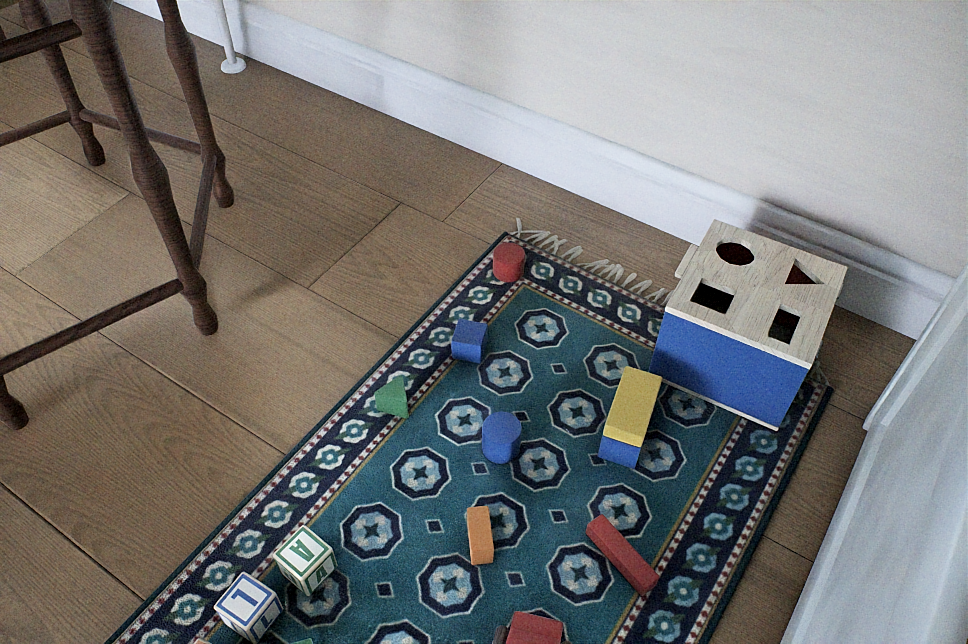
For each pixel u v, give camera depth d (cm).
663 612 73.3
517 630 68.2
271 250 104.2
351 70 121.6
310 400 89.1
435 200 110.7
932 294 90.7
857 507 69.5
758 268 85.2
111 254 103.5
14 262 102.5
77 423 86.7
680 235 106.1
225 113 123.5
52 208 109.2
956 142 79.4
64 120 108.1
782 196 95.1
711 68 89.6
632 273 101.9
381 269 102.1
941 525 37.8
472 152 117.6
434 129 119.7
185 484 82.1
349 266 102.4
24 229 106.5
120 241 105.1
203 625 72.0
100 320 84.4
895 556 46.7
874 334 96.0
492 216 108.8
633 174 104.1
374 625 72.3
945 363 61.9
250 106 124.7
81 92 127.0
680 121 96.5
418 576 75.3
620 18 92.0
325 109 124.3
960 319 64.3
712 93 91.6
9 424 84.8
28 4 95.9
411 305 98.3
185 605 73.2
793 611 74.1
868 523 60.5
